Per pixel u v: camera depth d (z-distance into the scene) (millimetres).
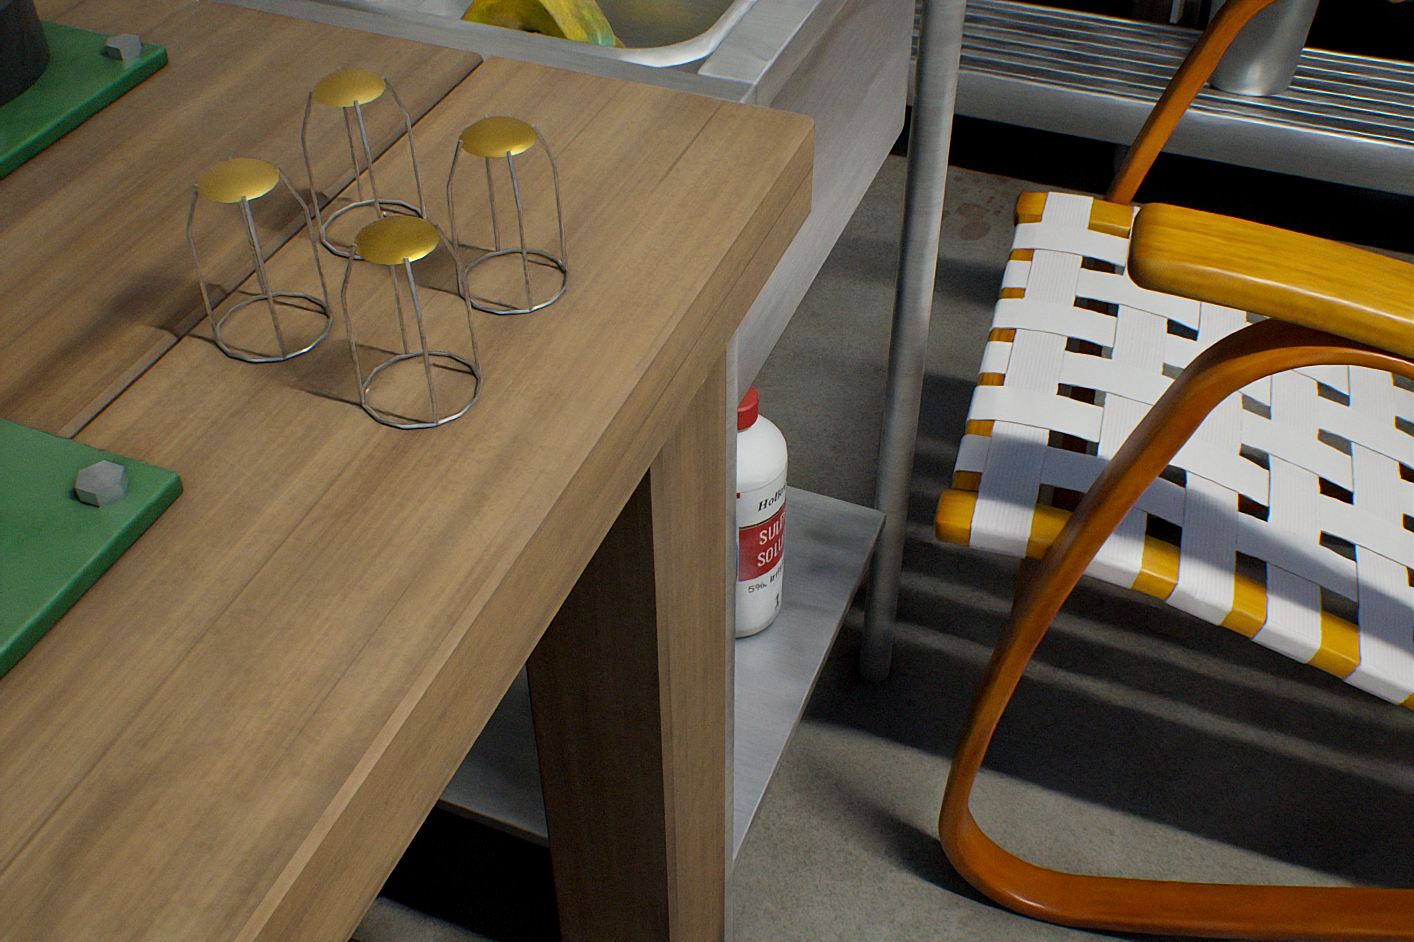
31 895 326
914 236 1177
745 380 850
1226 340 931
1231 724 1486
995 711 1163
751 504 1162
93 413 453
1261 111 1983
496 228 503
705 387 630
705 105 588
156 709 364
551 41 676
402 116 584
